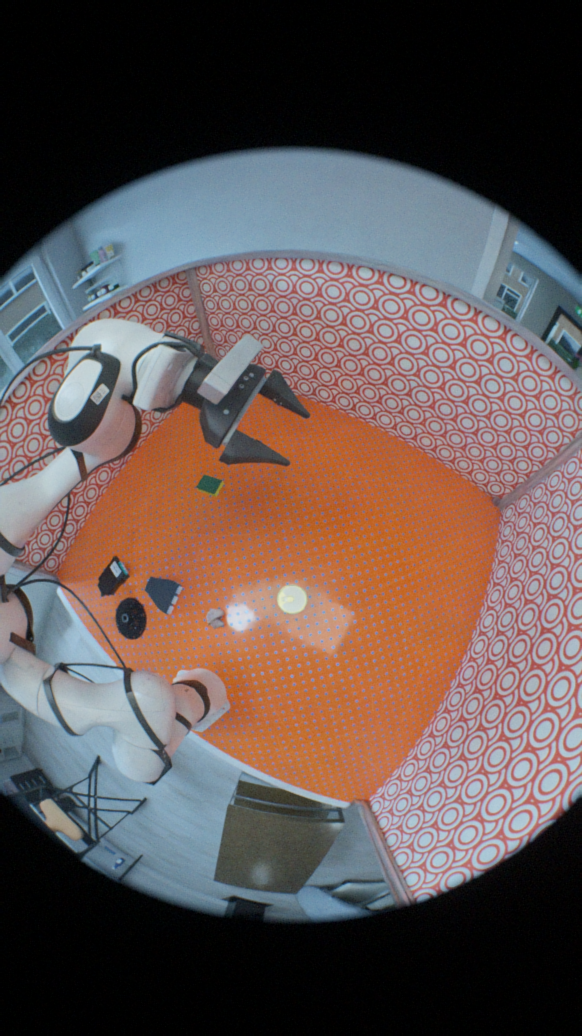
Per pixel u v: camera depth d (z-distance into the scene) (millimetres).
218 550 733
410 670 596
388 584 688
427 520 755
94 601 672
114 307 377
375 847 195
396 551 721
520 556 544
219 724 551
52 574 669
